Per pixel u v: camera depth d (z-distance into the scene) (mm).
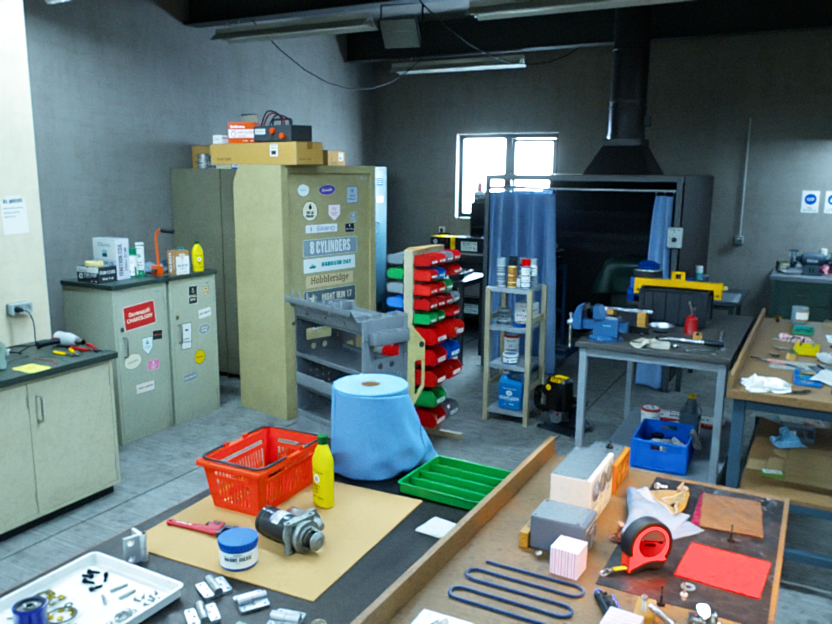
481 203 8588
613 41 7218
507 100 8529
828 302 6664
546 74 8266
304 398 4587
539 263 6717
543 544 1847
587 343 4098
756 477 3452
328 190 5540
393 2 5588
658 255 6229
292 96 7938
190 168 6417
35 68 5379
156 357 5163
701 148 7629
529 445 5049
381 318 4059
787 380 3383
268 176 5248
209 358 5620
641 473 2328
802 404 3111
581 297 8409
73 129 5696
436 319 4724
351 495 2378
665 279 4687
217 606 1777
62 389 3854
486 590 1672
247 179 5407
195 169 6391
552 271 6601
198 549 2034
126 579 1882
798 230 7329
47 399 3784
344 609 1769
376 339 3979
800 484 3379
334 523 2189
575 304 8456
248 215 5458
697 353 3873
